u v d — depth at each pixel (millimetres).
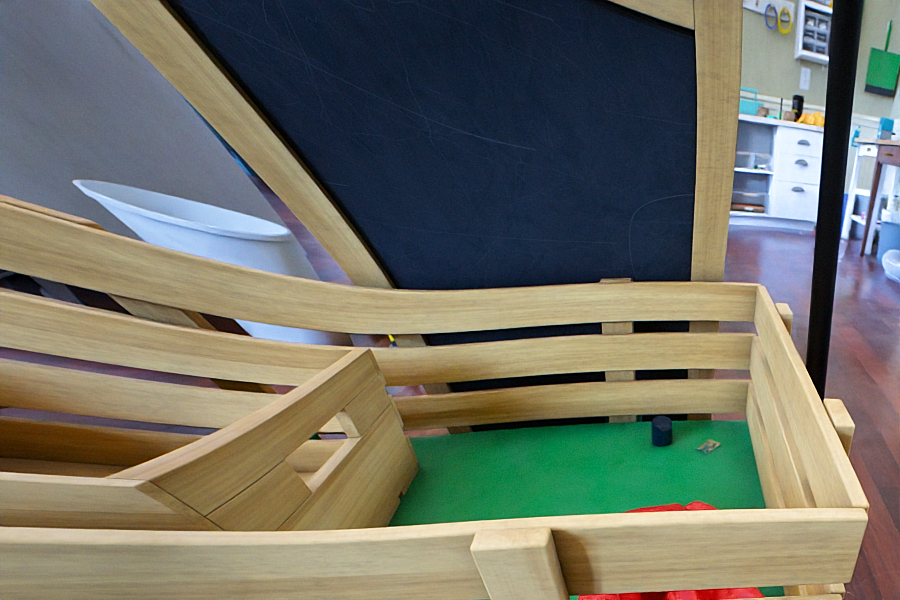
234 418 461
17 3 1215
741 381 664
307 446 494
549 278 523
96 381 431
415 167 399
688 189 456
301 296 462
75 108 1228
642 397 649
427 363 537
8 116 1145
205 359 424
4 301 394
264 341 422
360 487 430
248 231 1201
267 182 404
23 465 464
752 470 626
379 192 413
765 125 3279
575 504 543
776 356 462
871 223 2982
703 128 399
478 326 522
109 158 1247
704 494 581
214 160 1433
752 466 632
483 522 227
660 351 607
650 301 556
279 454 337
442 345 532
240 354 424
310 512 362
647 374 706
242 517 307
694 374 715
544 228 465
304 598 225
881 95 3270
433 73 355
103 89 1279
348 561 215
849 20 251
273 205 2434
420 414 581
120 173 1254
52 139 1183
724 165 434
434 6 332
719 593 436
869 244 3094
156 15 344
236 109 372
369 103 368
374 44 346
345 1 334
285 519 338
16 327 405
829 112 281
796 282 2254
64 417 909
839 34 255
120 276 447
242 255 1091
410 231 442
